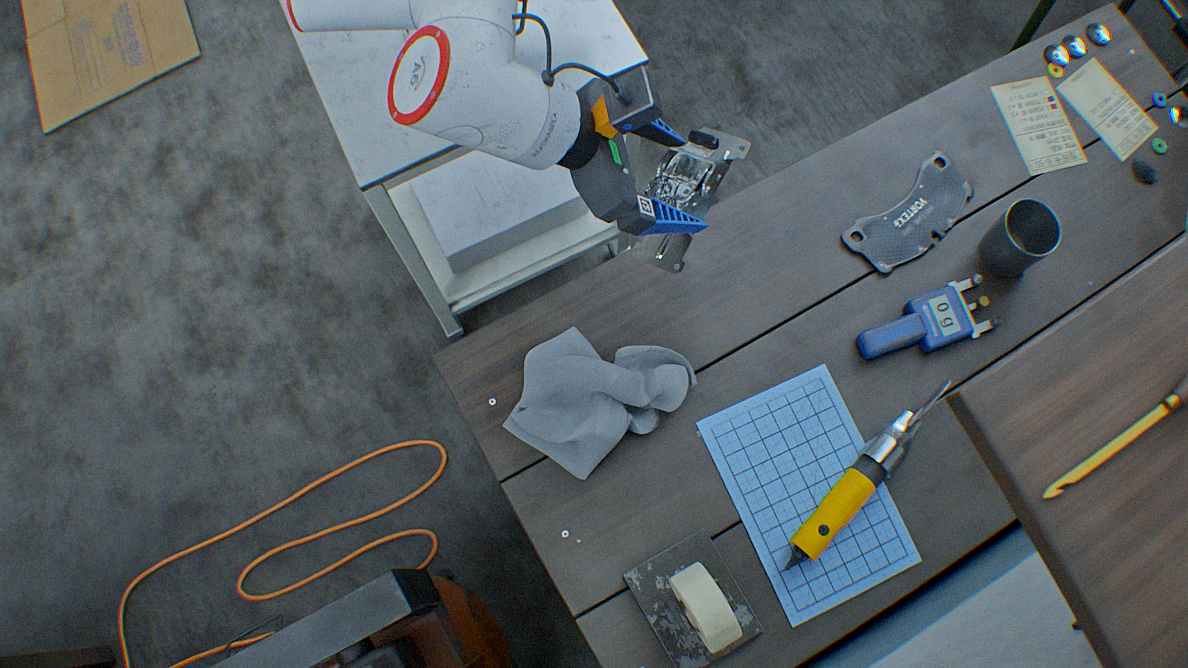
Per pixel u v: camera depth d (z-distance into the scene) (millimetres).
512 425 1031
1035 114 1149
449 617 1389
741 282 1080
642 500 1010
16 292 1913
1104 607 422
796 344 1060
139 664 1697
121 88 2041
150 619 1723
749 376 1049
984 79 1163
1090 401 452
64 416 1836
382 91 1133
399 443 1820
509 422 1032
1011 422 449
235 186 1983
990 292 1080
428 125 626
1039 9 1523
